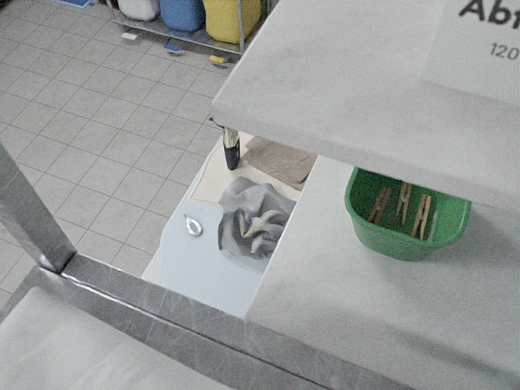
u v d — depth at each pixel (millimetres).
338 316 555
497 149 251
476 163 246
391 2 326
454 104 270
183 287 1007
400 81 282
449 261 590
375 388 337
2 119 2711
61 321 300
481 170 244
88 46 3053
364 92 278
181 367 291
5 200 315
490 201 247
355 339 539
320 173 672
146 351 292
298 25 315
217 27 2772
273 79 287
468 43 253
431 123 263
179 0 2739
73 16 3237
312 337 542
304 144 272
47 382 252
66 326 295
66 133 2635
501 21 237
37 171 2490
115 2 3218
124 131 2630
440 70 272
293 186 1142
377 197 628
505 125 260
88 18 3219
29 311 313
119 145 2573
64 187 2426
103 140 2597
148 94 2788
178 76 2867
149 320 370
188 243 1067
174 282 1014
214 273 1023
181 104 2733
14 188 320
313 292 573
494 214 626
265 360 351
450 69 269
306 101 276
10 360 265
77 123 2675
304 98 277
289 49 302
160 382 261
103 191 2404
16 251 2226
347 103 274
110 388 250
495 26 240
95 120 2684
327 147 266
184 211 1115
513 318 547
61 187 2427
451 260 590
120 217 2313
